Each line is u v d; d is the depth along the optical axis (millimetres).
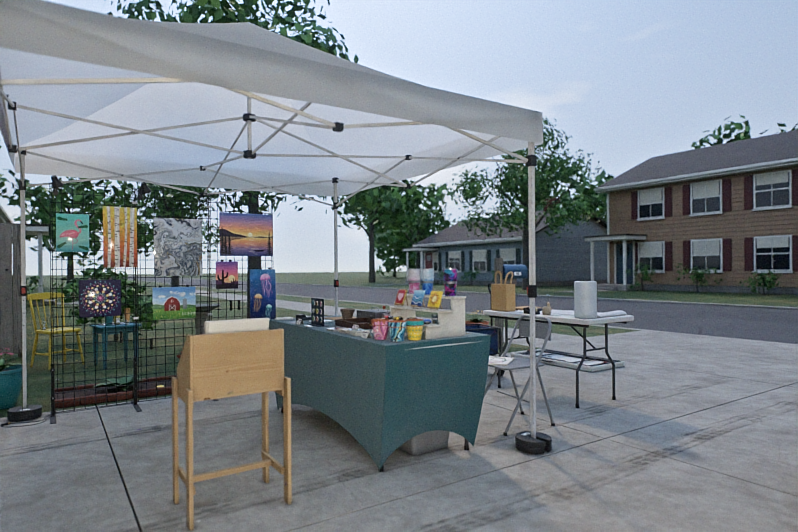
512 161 3500
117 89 3531
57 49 1949
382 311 4028
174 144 4519
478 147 3793
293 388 4014
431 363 3044
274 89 2400
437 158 4173
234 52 2301
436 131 3962
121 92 3698
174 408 2616
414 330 3043
